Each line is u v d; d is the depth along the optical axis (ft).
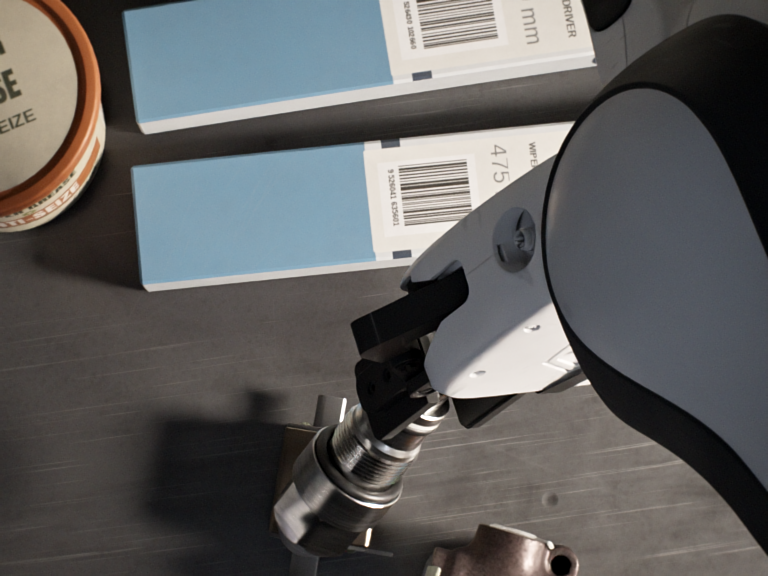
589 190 1.520
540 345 2.187
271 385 2.982
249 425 2.974
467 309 2.180
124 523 2.953
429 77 2.969
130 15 2.979
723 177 1.432
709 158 1.441
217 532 2.951
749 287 1.406
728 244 1.420
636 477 2.963
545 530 2.952
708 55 1.494
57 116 2.757
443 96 3.045
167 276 2.923
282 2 2.982
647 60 1.543
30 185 2.740
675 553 2.947
